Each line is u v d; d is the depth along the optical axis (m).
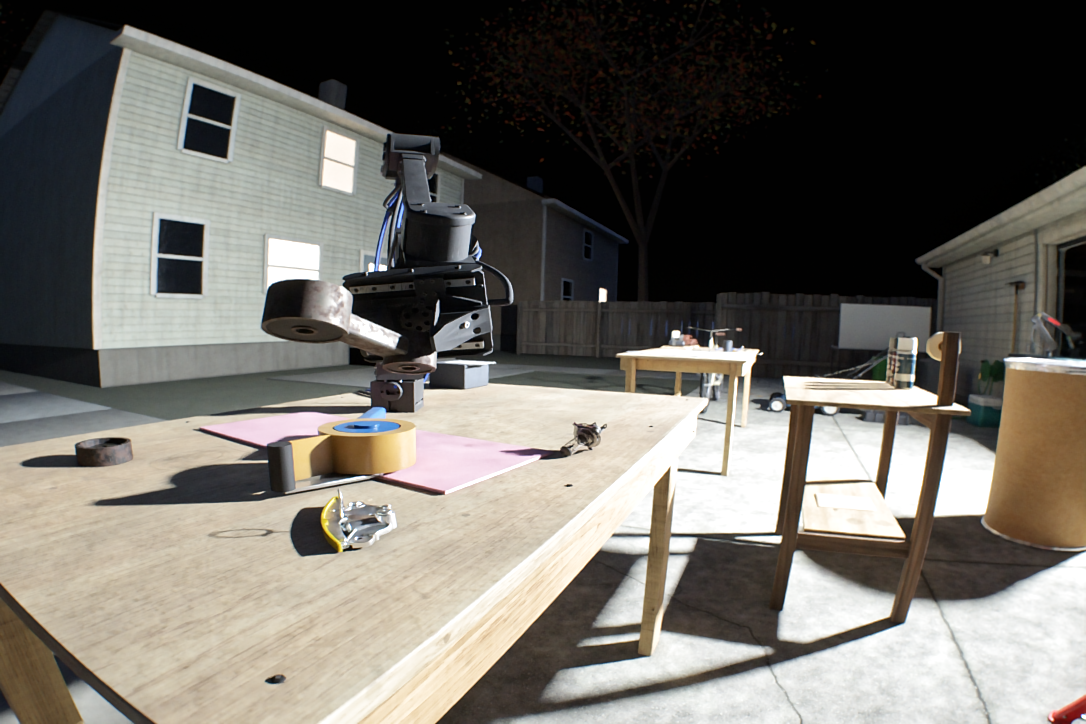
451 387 1.374
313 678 0.222
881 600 1.543
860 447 3.852
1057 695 0.915
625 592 1.683
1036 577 1.557
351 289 0.418
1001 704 0.938
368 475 0.549
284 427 0.796
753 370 9.758
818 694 1.098
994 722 0.881
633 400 1.232
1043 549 1.787
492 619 0.377
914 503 2.504
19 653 0.489
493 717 1.052
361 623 0.278
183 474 0.531
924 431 4.477
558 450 0.724
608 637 1.408
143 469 0.535
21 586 0.252
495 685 1.174
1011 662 1.096
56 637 0.211
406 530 0.423
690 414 1.052
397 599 0.309
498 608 0.385
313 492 0.506
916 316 6.721
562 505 0.499
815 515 1.619
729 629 1.435
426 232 0.451
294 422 0.839
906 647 1.256
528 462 0.651
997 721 0.882
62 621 0.227
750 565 1.874
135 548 0.337
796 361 9.404
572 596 1.653
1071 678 0.964
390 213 0.942
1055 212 3.543
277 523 0.418
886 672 1.153
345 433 0.550
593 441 0.713
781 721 1.012
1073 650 1.081
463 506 0.489
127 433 0.706
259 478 0.540
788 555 1.506
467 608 0.304
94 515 0.387
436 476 0.570
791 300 9.360
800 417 1.460
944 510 2.369
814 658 1.256
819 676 1.172
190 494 0.469
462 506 0.488
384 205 0.872
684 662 1.277
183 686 0.199
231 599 0.287
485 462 0.636
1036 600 1.397
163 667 0.210
